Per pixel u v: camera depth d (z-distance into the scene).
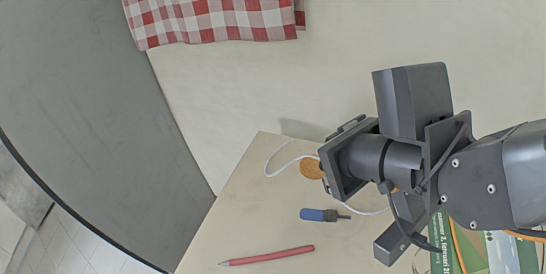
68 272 0.810
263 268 0.283
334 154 0.261
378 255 0.212
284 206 0.351
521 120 0.292
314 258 0.289
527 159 0.063
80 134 0.407
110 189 0.528
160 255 0.776
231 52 0.476
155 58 0.569
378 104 0.185
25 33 0.178
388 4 0.292
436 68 0.147
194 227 1.001
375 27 0.331
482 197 0.103
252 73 0.502
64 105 0.344
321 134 0.564
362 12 0.321
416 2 0.268
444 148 0.143
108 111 0.484
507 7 0.181
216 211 0.351
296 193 0.366
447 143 0.143
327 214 0.330
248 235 0.320
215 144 0.781
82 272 0.837
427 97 0.148
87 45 0.362
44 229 0.997
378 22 0.322
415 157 0.172
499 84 0.281
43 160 0.303
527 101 0.260
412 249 0.277
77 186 0.412
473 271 0.223
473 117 0.357
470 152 0.109
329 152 0.241
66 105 0.350
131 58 0.513
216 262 0.290
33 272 0.707
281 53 0.438
